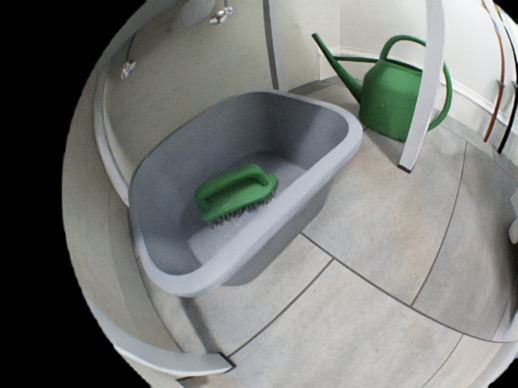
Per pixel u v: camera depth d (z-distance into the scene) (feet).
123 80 0.473
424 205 1.147
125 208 1.072
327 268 0.918
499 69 0.909
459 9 0.551
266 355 0.606
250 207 1.142
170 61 0.912
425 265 0.891
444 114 1.247
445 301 0.731
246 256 0.483
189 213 1.105
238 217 1.095
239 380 0.455
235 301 0.785
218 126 1.170
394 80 1.236
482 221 1.029
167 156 0.925
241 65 1.613
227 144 1.293
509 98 1.077
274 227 0.536
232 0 0.840
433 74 0.733
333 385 0.489
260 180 1.041
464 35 1.000
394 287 0.832
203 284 0.397
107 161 0.539
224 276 0.435
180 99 1.289
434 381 0.341
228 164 1.368
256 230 0.511
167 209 0.958
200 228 1.036
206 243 0.974
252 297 0.809
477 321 0.564
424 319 0.690
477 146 1.651
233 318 0.722
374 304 0.785
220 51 1.299
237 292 0.819
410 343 0.613
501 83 0.971
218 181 0.913
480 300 0.660
